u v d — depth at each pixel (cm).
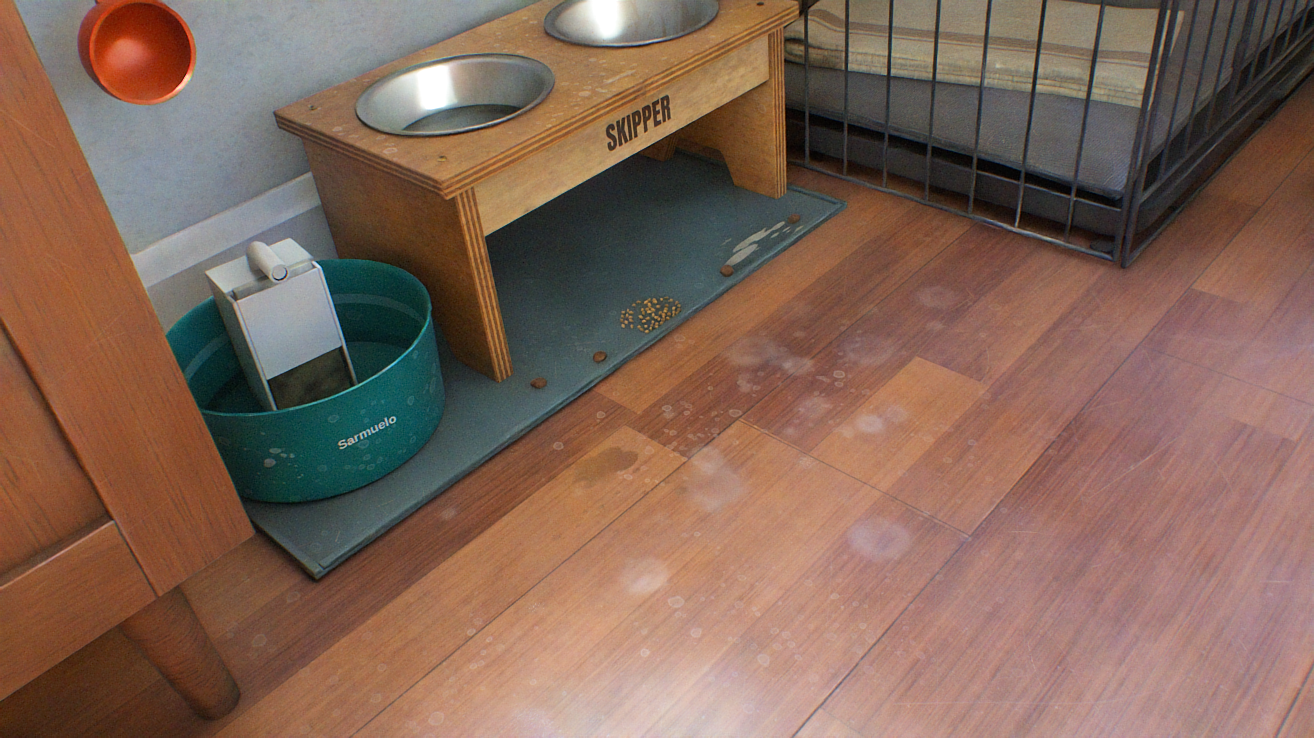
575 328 90.9
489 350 83.7
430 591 69.1
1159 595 63.5
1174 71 108.6
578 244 102.4
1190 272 90.0
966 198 103.4
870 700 59.6
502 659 64.2
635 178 112.5
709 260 97.9
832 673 61.2
